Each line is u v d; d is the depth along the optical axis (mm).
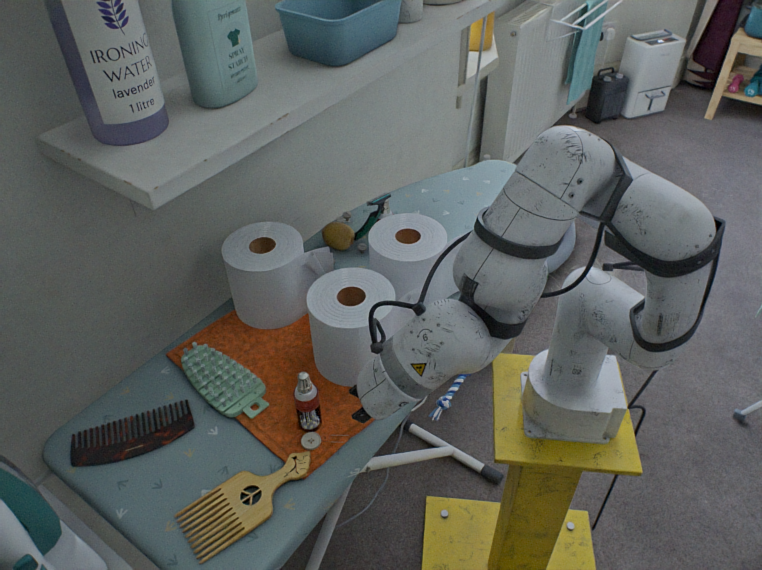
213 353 865
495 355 702
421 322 655
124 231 799
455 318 641
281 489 727
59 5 592
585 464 920
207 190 891
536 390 931
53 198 701
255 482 725
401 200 1175
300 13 751
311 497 719
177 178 594
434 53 1260
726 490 1648
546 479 1055
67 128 668
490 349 691
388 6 797
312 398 740
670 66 3084
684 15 3231
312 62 794
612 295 785
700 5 3312
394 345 672
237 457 760
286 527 692
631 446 942
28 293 721
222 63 670
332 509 1260
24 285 713
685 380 1928
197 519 701
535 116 2653
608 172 618
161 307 905
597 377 908
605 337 787
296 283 890
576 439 947
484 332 665
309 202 1105
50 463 762
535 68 2433
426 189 1202
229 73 682
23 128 644
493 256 612
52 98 657
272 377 849
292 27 772
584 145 588
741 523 1579
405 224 925
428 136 1375
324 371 837
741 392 1890
